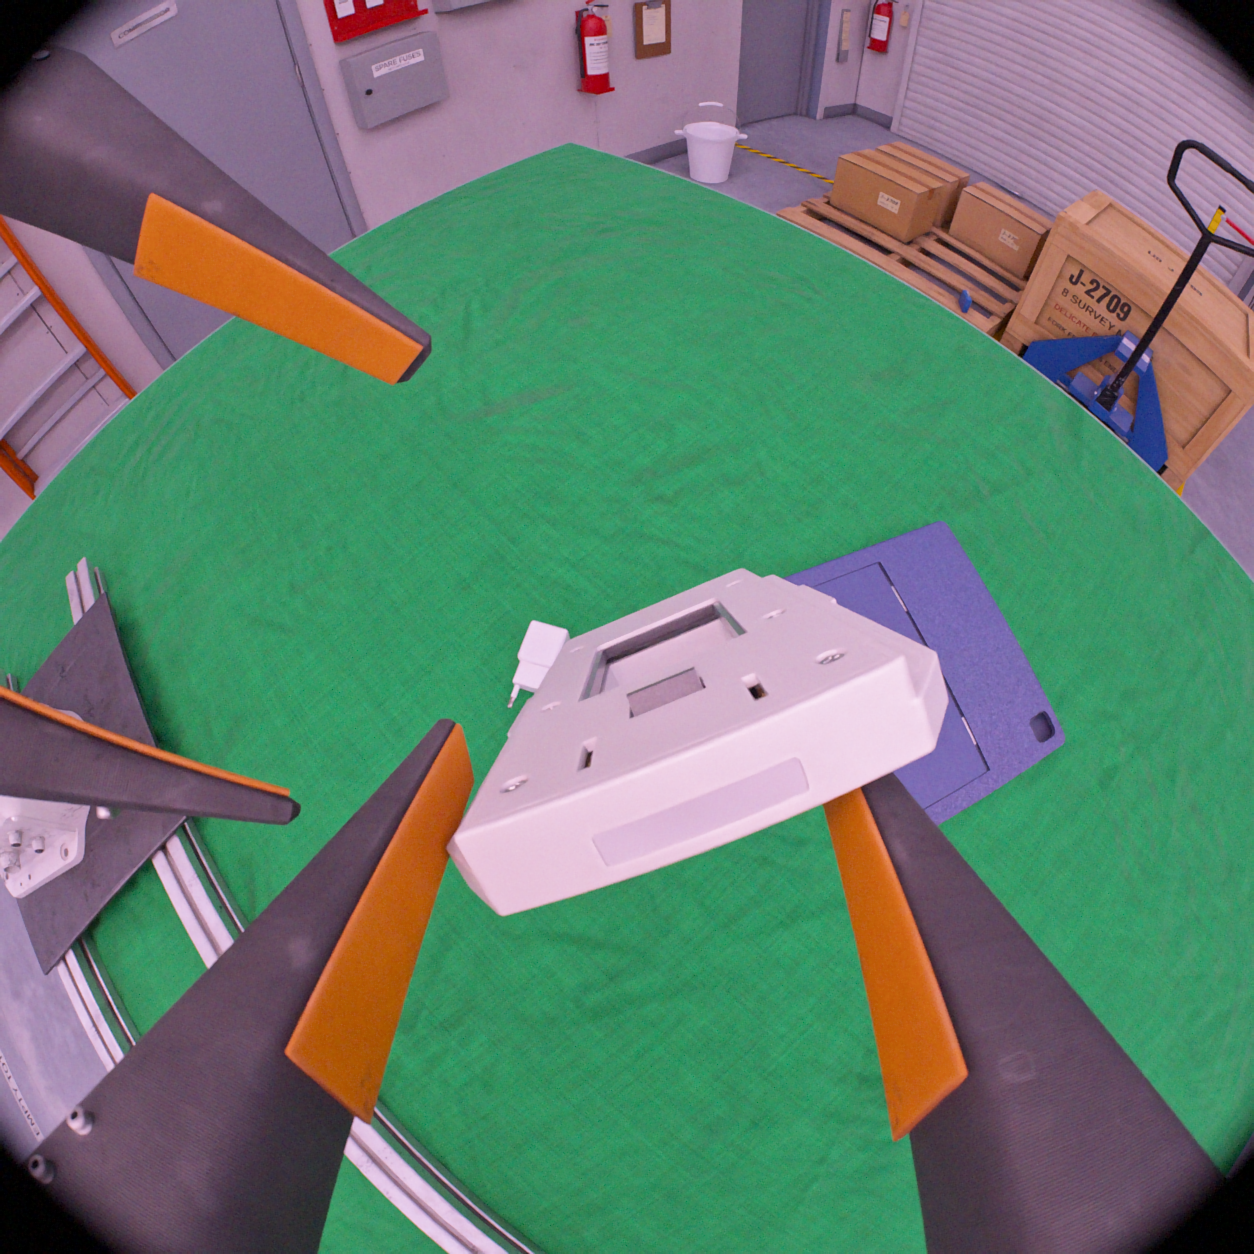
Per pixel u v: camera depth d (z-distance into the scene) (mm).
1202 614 471
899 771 412
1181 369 1312
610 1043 353
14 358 1098
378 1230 268
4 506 1357
